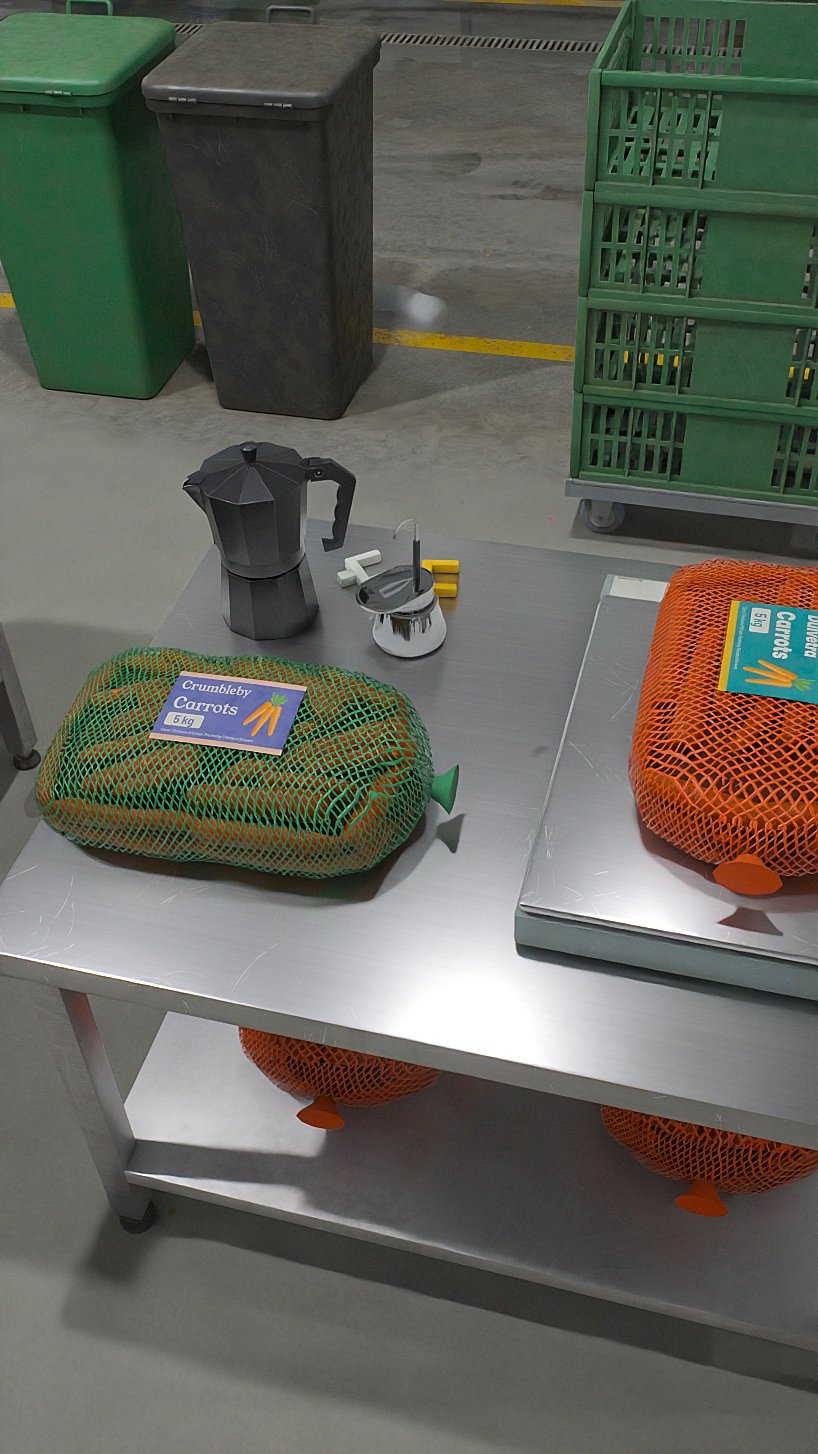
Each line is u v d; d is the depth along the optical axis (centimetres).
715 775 123.9
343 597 170.0
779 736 122.1
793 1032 121.9
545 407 319.8
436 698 155.9
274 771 131.6
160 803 134.5
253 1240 175.0
